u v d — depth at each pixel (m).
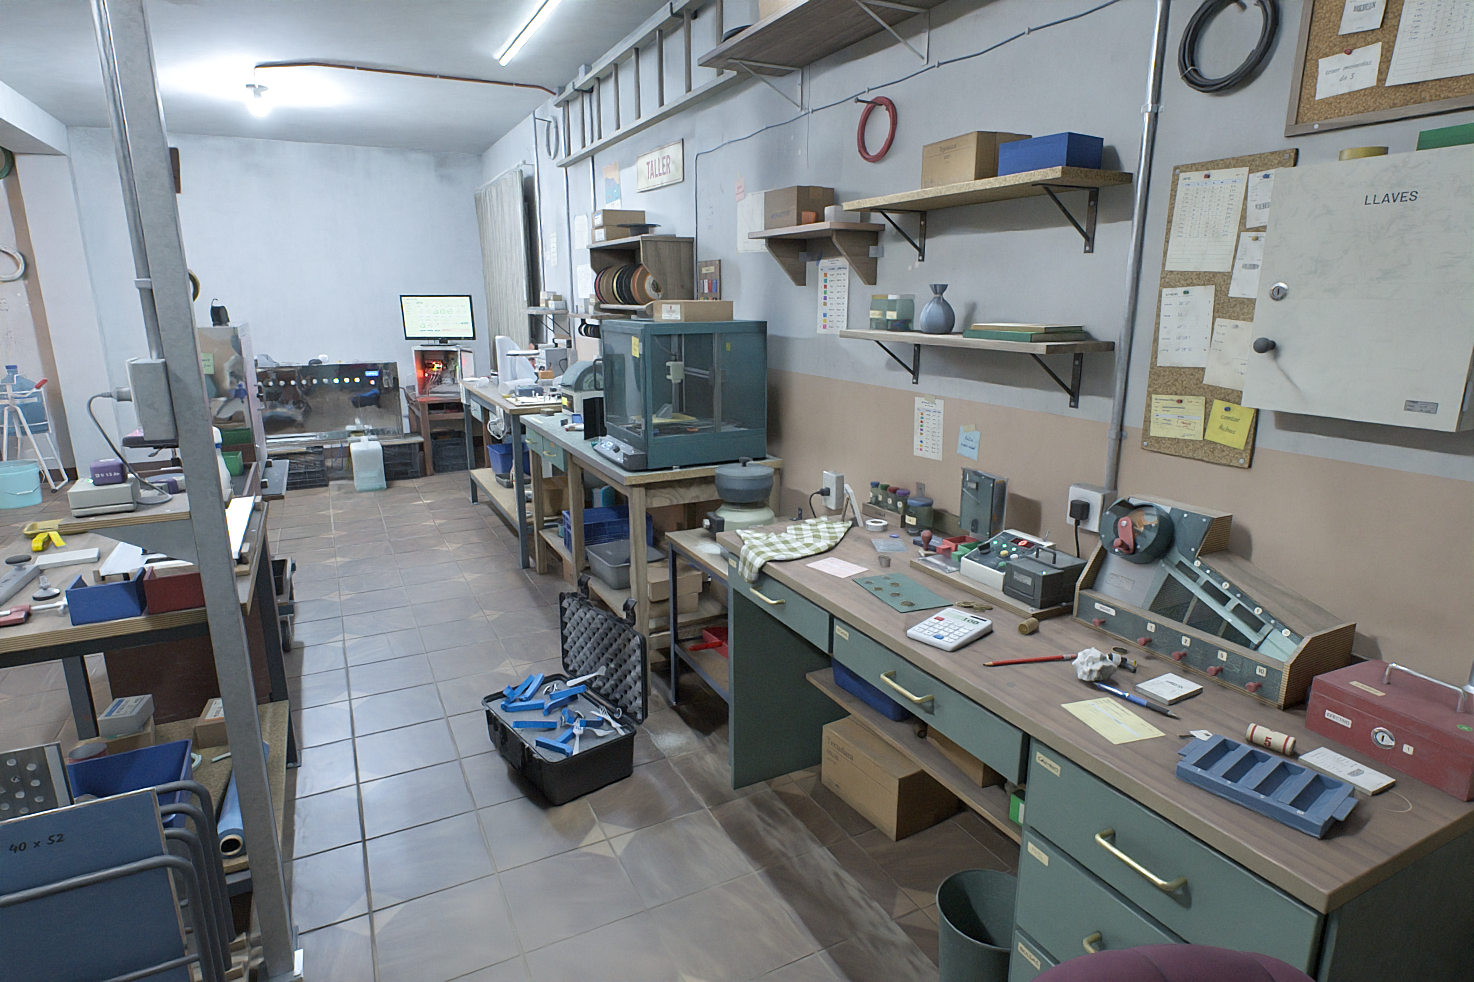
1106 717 1.240
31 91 4.914
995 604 1.683
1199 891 1.036
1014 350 1.680
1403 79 1.199
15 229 5.899
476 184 7.225
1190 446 1.560
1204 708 1.268
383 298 7.079
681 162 3.477
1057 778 1.229
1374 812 1.014
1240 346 1.453
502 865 2.067
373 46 4.037
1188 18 1.484
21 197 5.877
